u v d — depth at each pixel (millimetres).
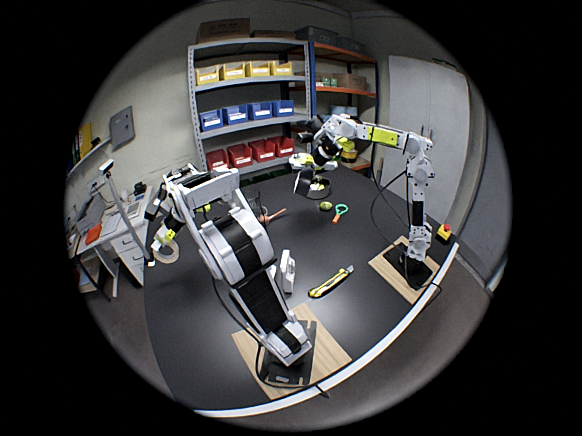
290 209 933
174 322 437
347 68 1725
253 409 217
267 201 1000
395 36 976
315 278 604
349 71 1758
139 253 1059
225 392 260
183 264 651
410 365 647
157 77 936
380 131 421
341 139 531
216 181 185
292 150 1535
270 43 1023
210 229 198
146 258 634
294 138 1944
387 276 564
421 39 698
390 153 1493
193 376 283
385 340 381
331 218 862
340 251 696
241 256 192
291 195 1039
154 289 532
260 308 259
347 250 697
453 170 946
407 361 693
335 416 427
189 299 523
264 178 1801
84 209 841
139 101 960
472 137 861
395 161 1473
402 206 912
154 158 1320
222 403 217
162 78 973
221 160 1496
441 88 727
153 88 977
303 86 1353
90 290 742
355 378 712
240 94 1435
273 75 1126
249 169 1397
